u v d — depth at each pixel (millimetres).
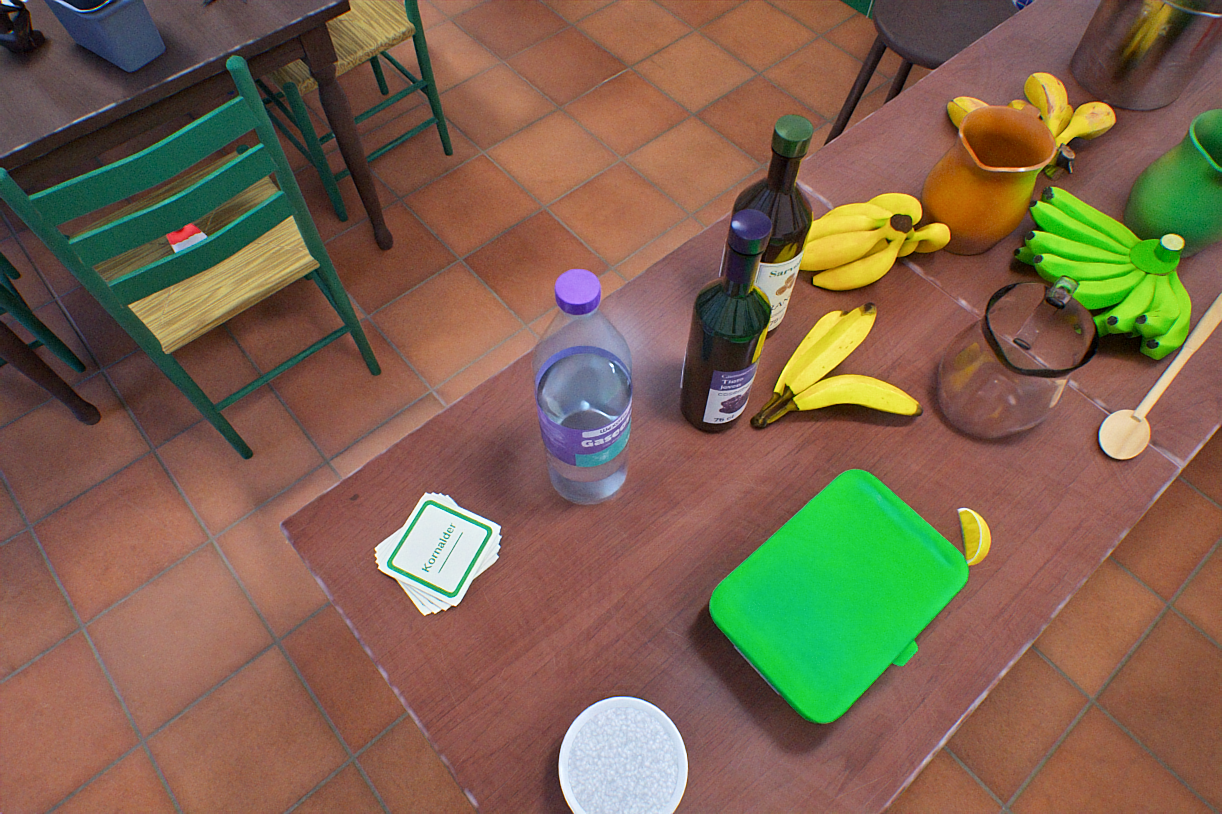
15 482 1863
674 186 2348
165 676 1644
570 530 836
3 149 1359
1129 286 942
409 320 2100
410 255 2212
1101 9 1127
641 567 816
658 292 994
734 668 765
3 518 1818
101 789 1538
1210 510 1835
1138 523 1818
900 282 1003
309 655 1666
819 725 740
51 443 1915
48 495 1847
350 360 2037
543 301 2133
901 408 865
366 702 1619
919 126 1147
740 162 2398
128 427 1937
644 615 791
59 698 1621
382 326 2091
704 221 2278
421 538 822
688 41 2687
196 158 1245
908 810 1523
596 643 777
